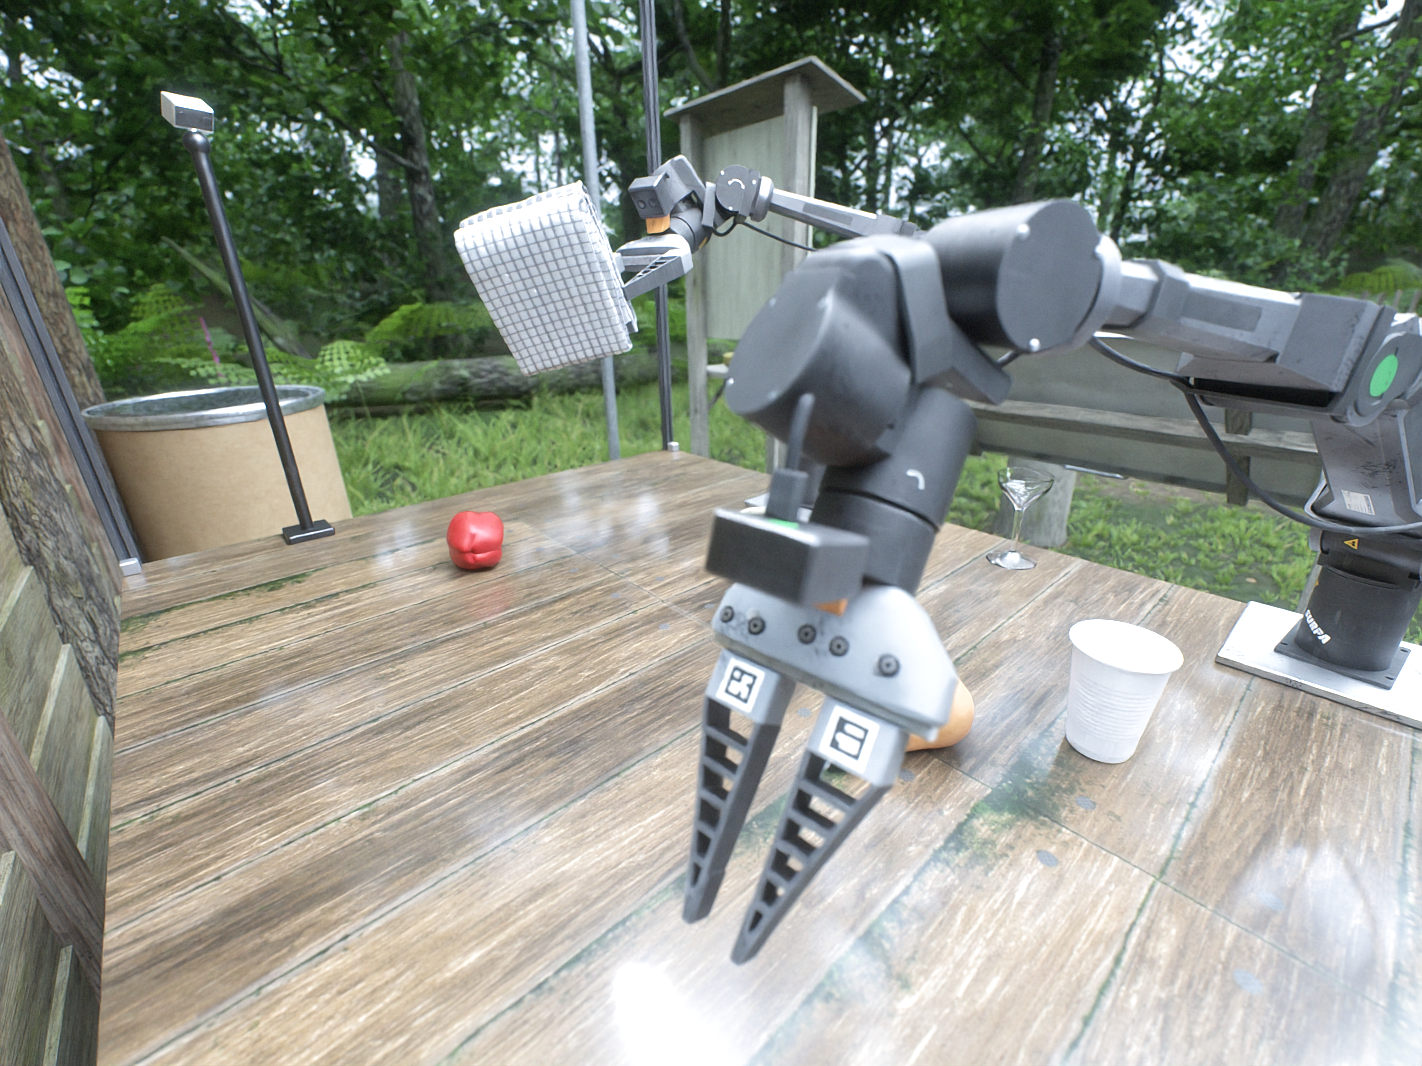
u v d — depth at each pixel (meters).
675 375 7.054
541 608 0.709
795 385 0.212
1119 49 16.140
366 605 0.725
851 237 0.870
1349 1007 0.305
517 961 0.334
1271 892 0.363
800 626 0.255
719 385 6.863
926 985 0.318
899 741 0.232
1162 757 0.467
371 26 5.194
